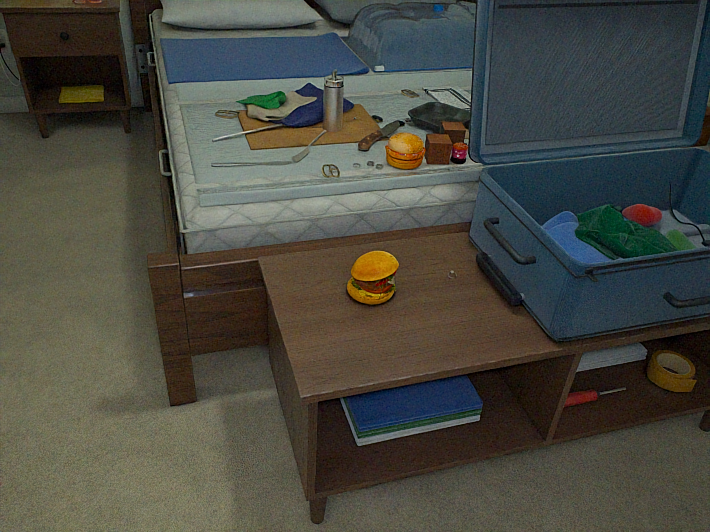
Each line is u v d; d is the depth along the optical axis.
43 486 1.458
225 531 1.389
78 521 1.391
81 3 2.699
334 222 1.585
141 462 1.524
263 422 1.644
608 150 1.571
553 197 1.578
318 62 2.459
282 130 1.892
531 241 1.284
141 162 2.834
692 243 1.492
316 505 1.362
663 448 1.650
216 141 1.815
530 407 1.501
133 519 1.401
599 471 1.577
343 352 1.198
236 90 2.167
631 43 1.520
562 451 1.622
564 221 1.471
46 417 1.622
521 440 1.455
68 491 1.451
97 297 2.030
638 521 1.469
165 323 1.509
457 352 1.216
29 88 2.862
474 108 1.446
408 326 1.271
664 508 1.502
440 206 1.655
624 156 1.570
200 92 2.131
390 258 1.311
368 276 1.285
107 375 1.752
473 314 1.315
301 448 1.291
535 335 1.271
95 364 1.785
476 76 1.419
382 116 2.046
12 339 1.851
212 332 1.567
